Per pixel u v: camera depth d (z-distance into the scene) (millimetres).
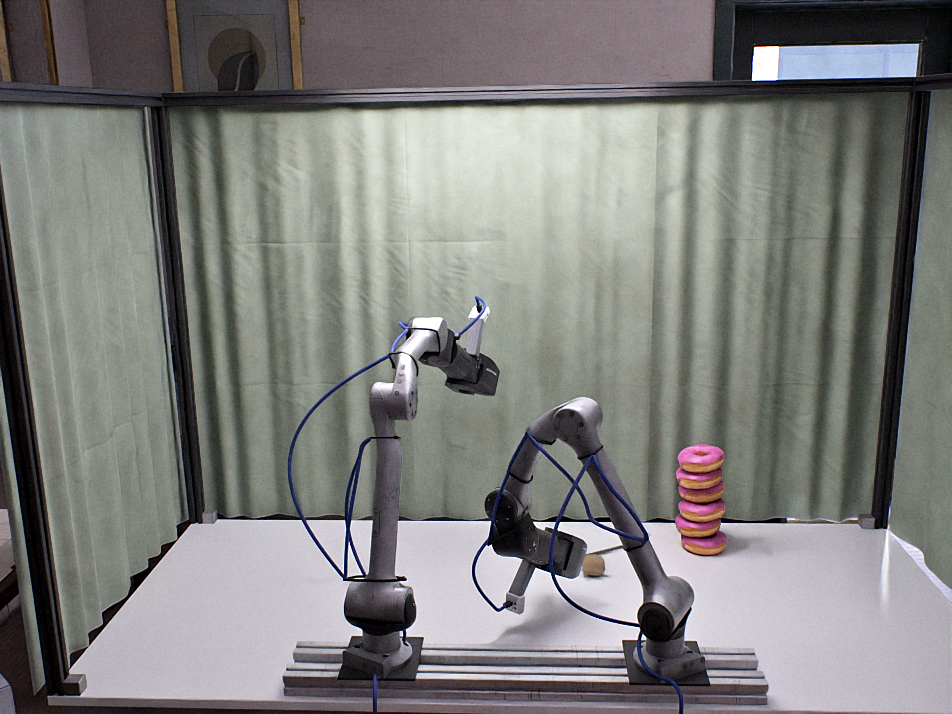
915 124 2013
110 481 1916
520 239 2174
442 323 1827
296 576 2057
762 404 2224
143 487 2117
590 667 1667
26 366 1523
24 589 1610
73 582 1755
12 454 1580
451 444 2295
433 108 2111
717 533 2146
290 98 2082
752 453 2250
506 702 1599
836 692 1609
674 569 2056
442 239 2178
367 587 1617
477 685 1600
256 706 1622
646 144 2098
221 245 2217
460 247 2172
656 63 3736
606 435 2280
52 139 1716
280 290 2231
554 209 2154
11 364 1498
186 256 2228
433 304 2220
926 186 2035
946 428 1955
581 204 2139
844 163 2094
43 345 1652
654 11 3690
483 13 3711
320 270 2225
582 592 1964
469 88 2048
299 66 3754
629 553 1597
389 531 1627
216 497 2387
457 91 2052
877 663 1692
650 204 2127
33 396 1617
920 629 1800
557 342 2233
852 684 1631
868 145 2066
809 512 2281
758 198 2111
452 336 1910
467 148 2119
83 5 3745
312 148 2156
